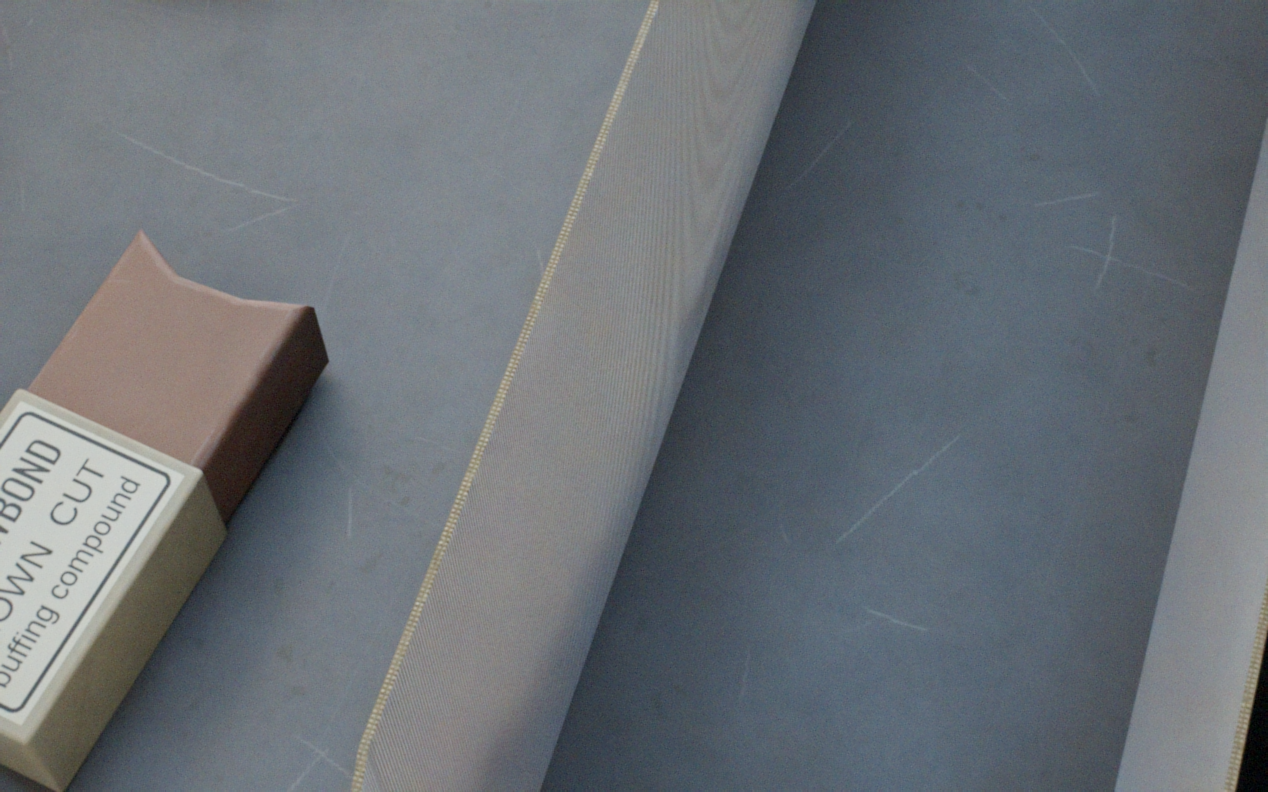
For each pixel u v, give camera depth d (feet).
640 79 1.212
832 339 1.679
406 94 1.792
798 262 1.712
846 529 1.606
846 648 1.564
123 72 1.808
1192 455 1.615
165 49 1.818
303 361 1.619
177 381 1.560
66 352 1.572
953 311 1.689
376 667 1.564
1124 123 1.765
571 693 1.542
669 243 1.444
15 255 1.729
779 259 1.713
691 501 1.619
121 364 1.567
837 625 1.572
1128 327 1.679
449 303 1.701
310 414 1.659
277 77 1.803
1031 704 1.542
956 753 1.526
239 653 1.571
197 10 1.836
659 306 1.471
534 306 1.119
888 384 1.661
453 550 1.074
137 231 1.737
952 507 1.613
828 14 1.821
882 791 1.515
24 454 1.532
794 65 1.798
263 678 1.562
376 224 1.735
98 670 1.495
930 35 1.809
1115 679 1.549
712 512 1.615
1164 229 1.719
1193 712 1.187
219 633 1.578
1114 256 1.708
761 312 1.692
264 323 1.580
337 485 1.631
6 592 1.484
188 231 1.736
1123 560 1.591
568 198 1.743
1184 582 1.423
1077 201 1.732
